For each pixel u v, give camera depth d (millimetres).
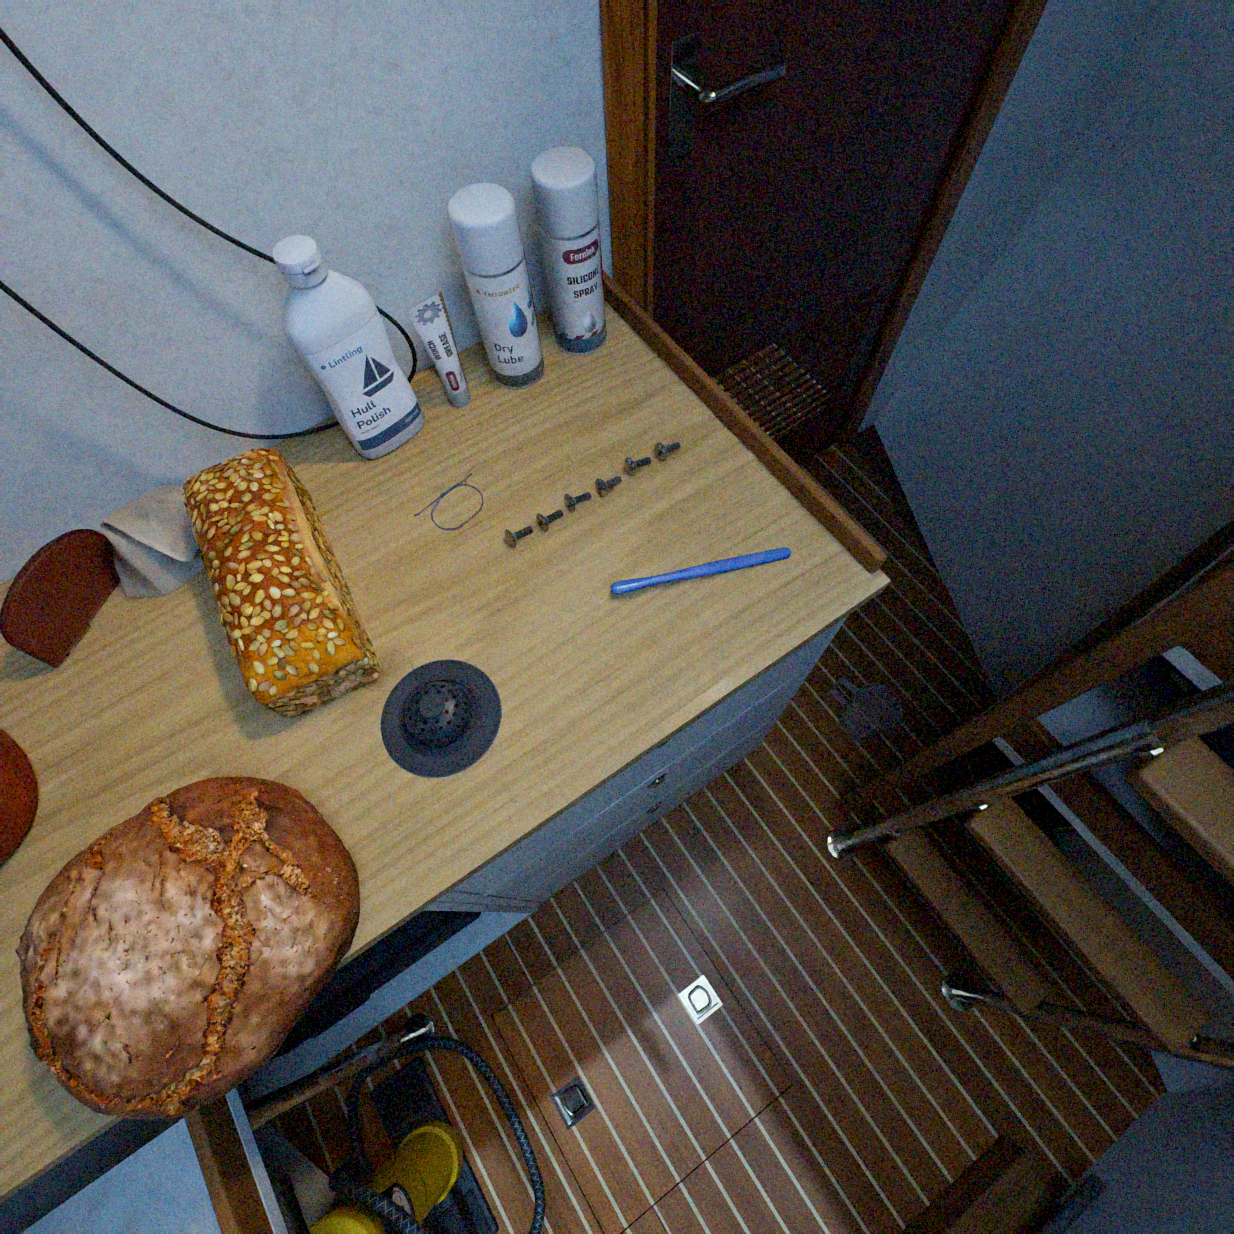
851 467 1700
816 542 671
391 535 691
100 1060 418
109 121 469
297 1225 745
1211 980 1088
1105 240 1241
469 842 562
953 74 927
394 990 1211
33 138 453
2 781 554
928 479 1601
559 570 667
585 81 639
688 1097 1163
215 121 502
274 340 657
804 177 913
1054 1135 1123
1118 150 1210
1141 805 728
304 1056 1173
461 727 586
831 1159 1120
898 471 1684
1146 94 1142
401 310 712
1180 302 1131
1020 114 1085
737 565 653
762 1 683
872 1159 1118
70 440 618
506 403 759
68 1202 632
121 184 499
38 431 596
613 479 699
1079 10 973
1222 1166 945
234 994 430
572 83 633
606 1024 1213
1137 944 717
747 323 1096
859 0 749
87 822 580
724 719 811
